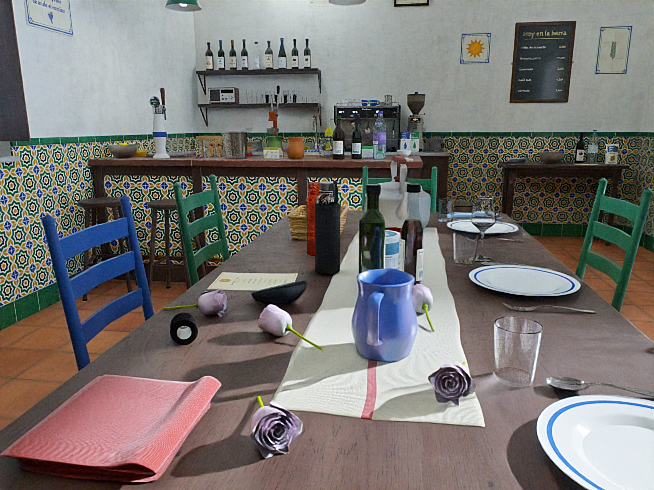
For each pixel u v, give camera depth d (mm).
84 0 3641
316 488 572
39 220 3247
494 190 5421
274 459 622
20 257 3095
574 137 5183
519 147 5284
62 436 628
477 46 5127
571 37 4975
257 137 5678
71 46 3517
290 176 3547
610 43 4942
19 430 684
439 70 5241
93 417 670
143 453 579
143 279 1620
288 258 1569
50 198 3342
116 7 4043
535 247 1700
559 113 5162
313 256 1592
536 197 5372
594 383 771
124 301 1540
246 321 1063
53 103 3356
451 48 5176
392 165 2111
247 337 982
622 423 682
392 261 1353
